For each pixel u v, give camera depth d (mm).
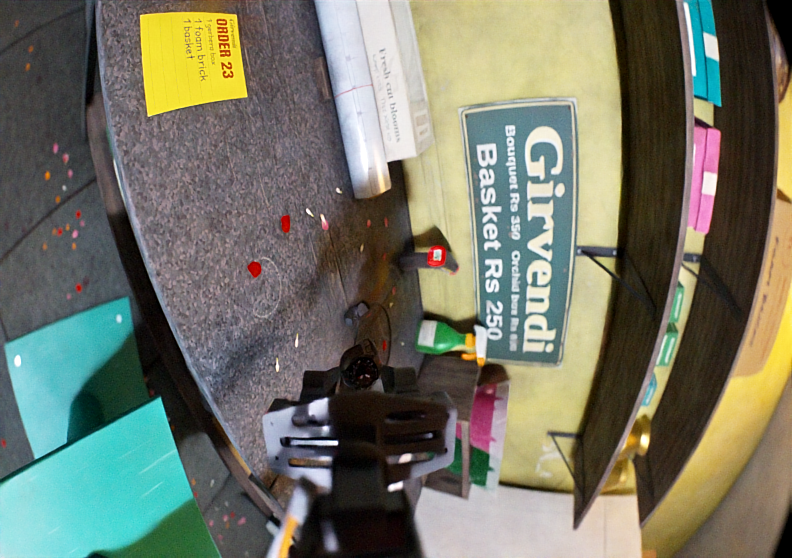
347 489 127
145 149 186
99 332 549
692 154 183
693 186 223
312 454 183
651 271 348
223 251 282
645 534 740
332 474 149
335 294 475
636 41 262
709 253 305
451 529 963
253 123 305
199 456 887
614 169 446
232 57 261
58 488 103
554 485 929
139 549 182
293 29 345
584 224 538
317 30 393
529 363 759
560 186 528
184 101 216
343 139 454
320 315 441
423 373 850
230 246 290
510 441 947
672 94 195
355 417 182
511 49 468
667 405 483
